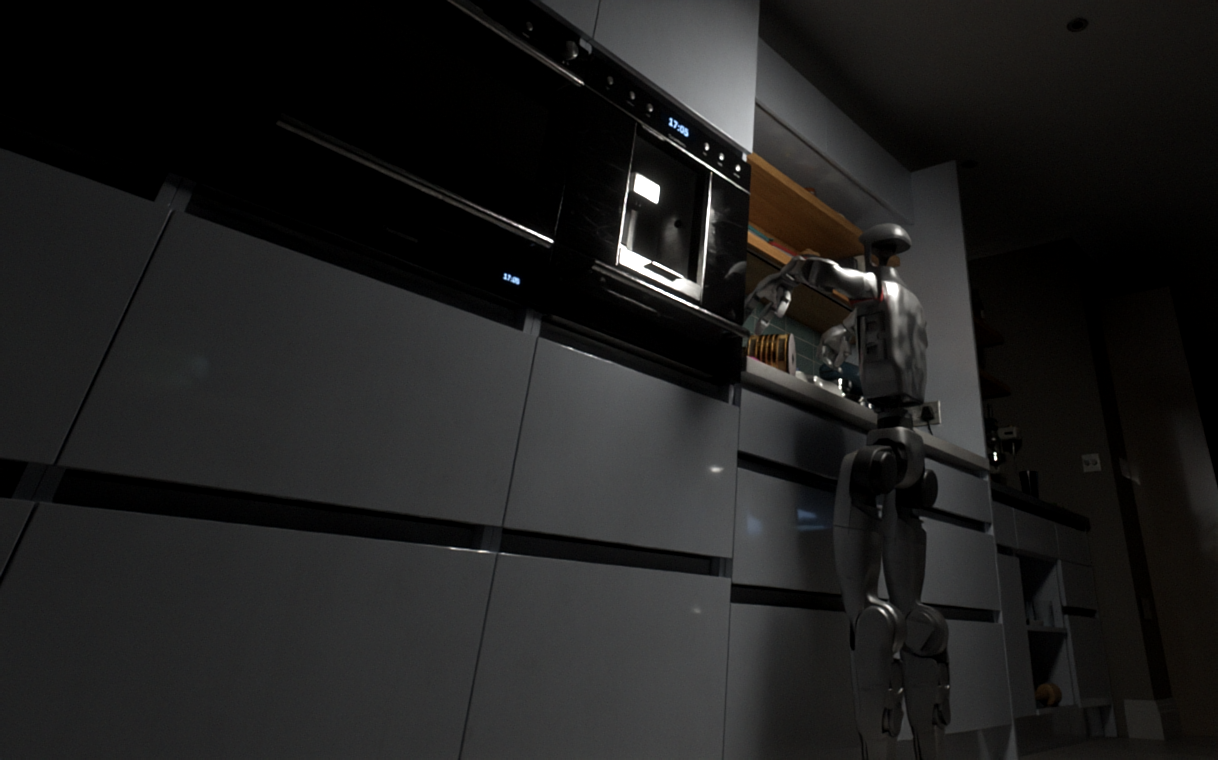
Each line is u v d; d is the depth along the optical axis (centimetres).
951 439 308.8
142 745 88.4
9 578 83.7
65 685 84.9
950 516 285.7
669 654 151.7
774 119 293.9
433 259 134.6
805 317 324.4
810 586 192.1
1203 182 438.3
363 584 111.5
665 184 213.8
